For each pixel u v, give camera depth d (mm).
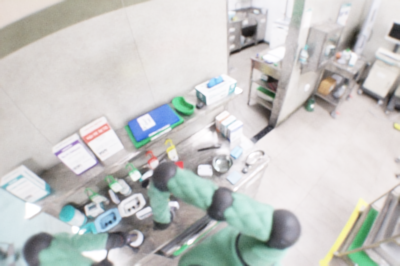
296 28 1575
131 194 1186
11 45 464
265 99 2784
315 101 2960
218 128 1495
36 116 654
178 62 982
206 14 906
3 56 462
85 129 719
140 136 875
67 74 659
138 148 866
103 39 677
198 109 1031
